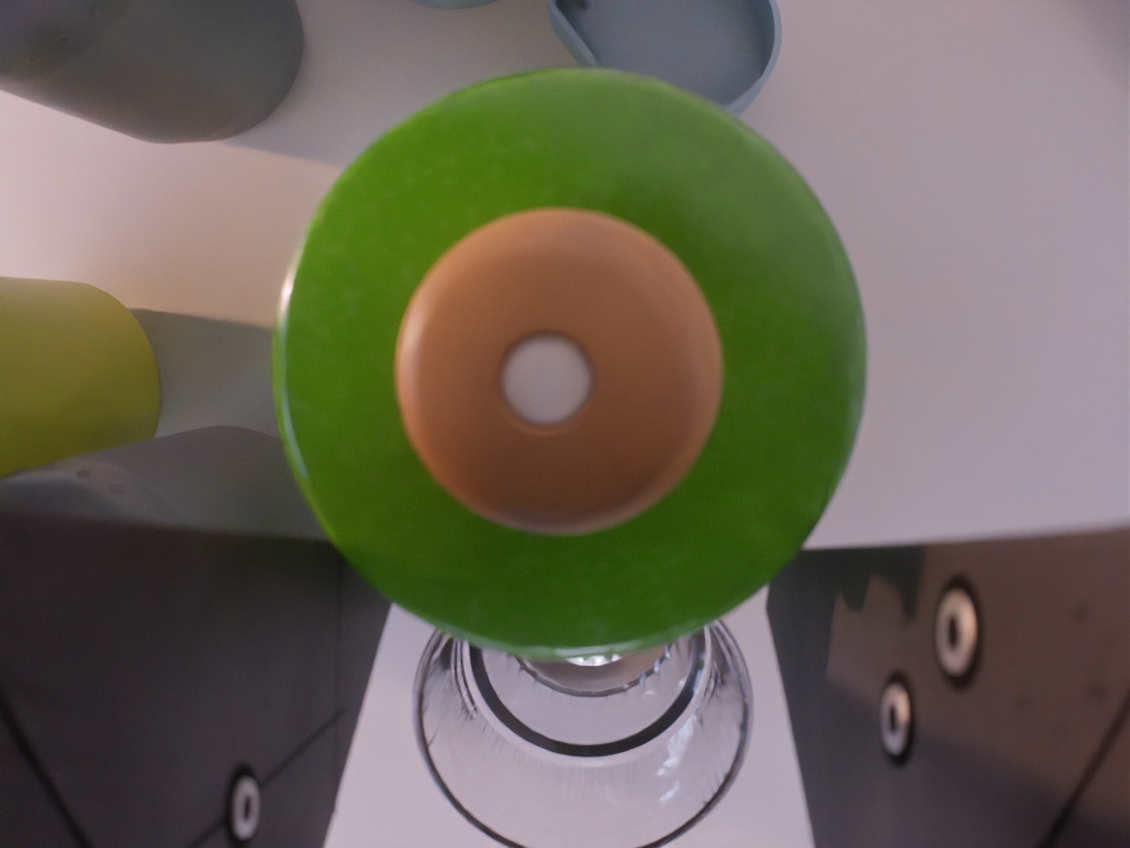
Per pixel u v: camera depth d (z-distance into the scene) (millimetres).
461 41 264
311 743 91
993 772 50
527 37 263
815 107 261
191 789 61
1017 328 265
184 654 61
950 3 254
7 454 188
